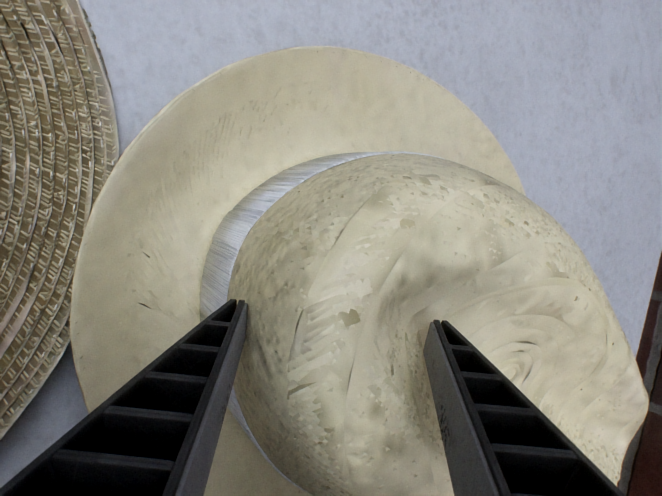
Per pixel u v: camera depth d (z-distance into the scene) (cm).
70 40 17.1
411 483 13.7
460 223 13.5
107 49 18.0
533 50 29.6
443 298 15.0
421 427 13.7
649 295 40.5
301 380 12.2
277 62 19.9
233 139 20.5
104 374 18.3
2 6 16.1
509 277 14.8
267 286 13.8
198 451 9.2
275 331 12.9
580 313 16.7
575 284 16.2
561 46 30.8
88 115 17.6
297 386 12.4
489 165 28.1
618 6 33.4
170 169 19.0
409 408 13.5
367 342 12.4
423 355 15.4
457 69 26.7
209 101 18.8
